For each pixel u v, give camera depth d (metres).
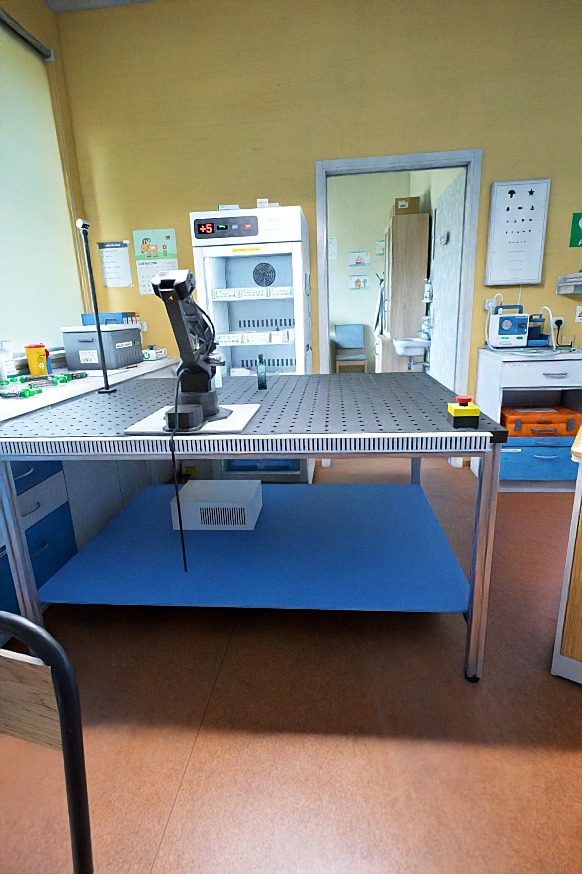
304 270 2.589
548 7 2.560
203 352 1.569
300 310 2.508
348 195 6.255
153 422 1.396
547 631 1.637
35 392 1.759
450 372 3.387
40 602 1.544
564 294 2.939
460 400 1.243
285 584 1.576
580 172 2.752
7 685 0.525
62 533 1.921
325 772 1.170
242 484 2.140
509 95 2.688
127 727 1.319
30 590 1.498
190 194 3.021
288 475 2.774
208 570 1.680
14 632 0.497
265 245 2.438
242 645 1.626
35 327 2.592
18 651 1.638
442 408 1.480
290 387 1.991
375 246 6.390
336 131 2.833
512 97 2.689
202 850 1.010
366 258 6.443
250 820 1.066
